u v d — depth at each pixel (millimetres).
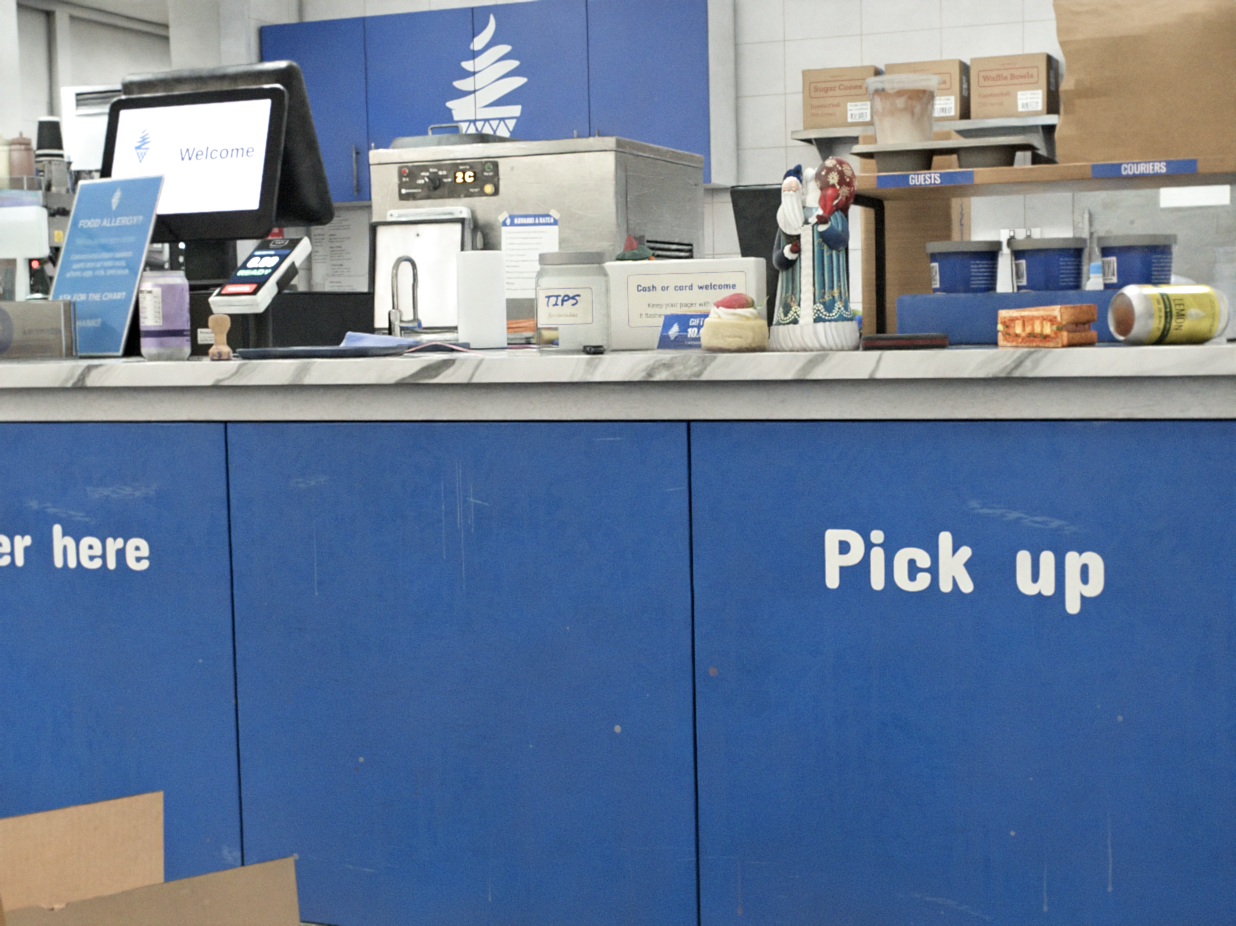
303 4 7831
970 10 6830
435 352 2718
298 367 2341
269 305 2697
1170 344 2058
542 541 2287
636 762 2264
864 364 2077
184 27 8539
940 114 6620
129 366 2433
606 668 2269
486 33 7168
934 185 2284
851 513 2142
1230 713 2007
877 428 2124
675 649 2234
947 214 2565
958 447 2092
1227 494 1991
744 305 2182
